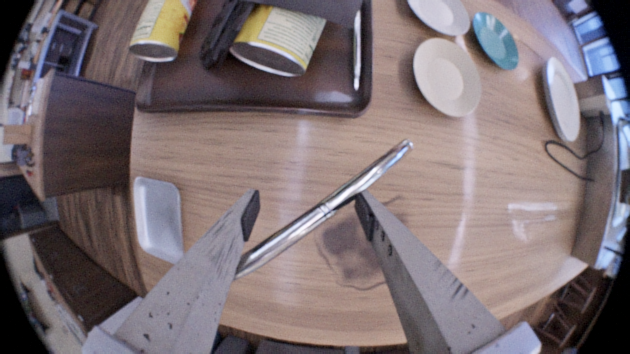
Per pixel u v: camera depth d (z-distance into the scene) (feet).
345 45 0.763
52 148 1.546
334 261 0.889
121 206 4.308
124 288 4.180
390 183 0.855
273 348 3.749
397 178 0.852
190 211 0.932
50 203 5.150
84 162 2.410
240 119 0.890
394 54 0.825
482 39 0.757
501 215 0.813
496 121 0.795
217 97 0.812
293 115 0.872
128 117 3.559
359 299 0.890
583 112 0.619
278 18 0.539
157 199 0.941
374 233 0.295
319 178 0.877
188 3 0.674
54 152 1.605
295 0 0.512
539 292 0.783
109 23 4.185
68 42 3.345
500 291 0.824
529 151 0.778
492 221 0.819
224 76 0.806
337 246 0.883
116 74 4.166
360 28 0.725
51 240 3.591
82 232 4.693
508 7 3.148
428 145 0.835
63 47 3.155
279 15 0.538
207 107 0.751
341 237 0.880
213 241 0.225
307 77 0.781
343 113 0.715
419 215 0.851
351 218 0.875
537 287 0.786
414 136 0.838
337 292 0.896
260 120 0.884
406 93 0.831
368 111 0.848
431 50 0.770
